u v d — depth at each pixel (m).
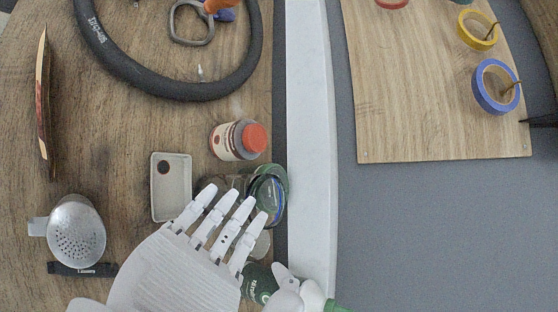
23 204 0.106
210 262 0.135
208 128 0.380
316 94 0.447
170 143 0.311
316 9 0.451
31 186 0.119
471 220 0.298
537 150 0.211
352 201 0.447
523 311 0.172
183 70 0.329
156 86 0.260
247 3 0.455
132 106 0.253
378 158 0.404
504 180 0.261
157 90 0.265
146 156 0.275
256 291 0.359
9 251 0.077
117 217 0.227
